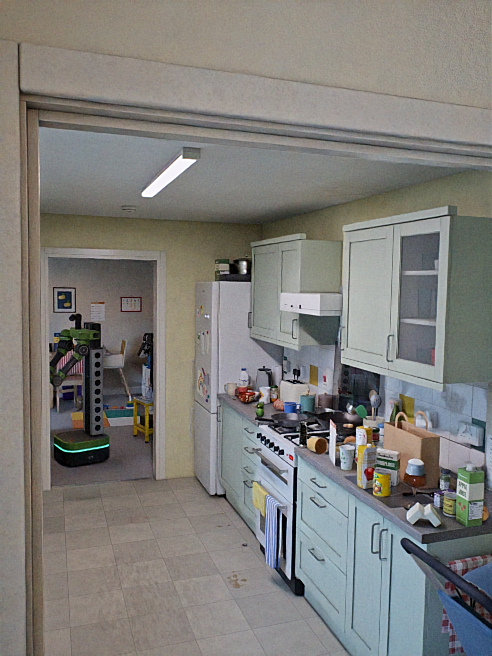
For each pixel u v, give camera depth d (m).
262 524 3.828
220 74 0.665
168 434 5.314
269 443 3.569
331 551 2.894
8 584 0.631
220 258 5.348
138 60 0.634
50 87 0.607
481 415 2.677
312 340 3.932
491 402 2.604
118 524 4.325
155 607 3.231
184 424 5.357
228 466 4.610
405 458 2.707
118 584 3.470
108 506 4.667
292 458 3.302
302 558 3.252
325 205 4.062
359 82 0.741
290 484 3.320
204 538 4.113
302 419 3.782
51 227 4.844
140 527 4.279
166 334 5.236
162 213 4.700
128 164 2.750
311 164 2.679
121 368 8.637
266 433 3.703
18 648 0.640
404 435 2.713
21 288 0.615
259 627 3.060
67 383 7.953
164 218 5.069
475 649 1.826
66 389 8.427
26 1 0.607
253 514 4.024
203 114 0.678
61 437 5.749
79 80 0.615
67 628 3.023
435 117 0.764
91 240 4.958
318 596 3.041
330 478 2.840
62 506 4.651
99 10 0.631
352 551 2.690
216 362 4.772
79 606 3.229
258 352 4.887
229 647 2.888
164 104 0.647
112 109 0.644
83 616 3.133
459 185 2.817
